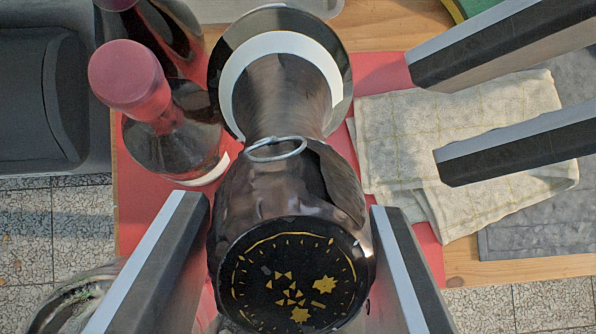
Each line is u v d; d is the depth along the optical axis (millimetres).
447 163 95
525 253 524
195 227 97
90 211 1209
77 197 1210
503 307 1285
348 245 83
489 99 497
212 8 521
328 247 82
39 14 848
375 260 90
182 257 86
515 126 85
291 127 135
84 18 880
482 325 1274
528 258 528
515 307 1288
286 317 86
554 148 80
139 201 494
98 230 1206
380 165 504
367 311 103
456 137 499
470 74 96
